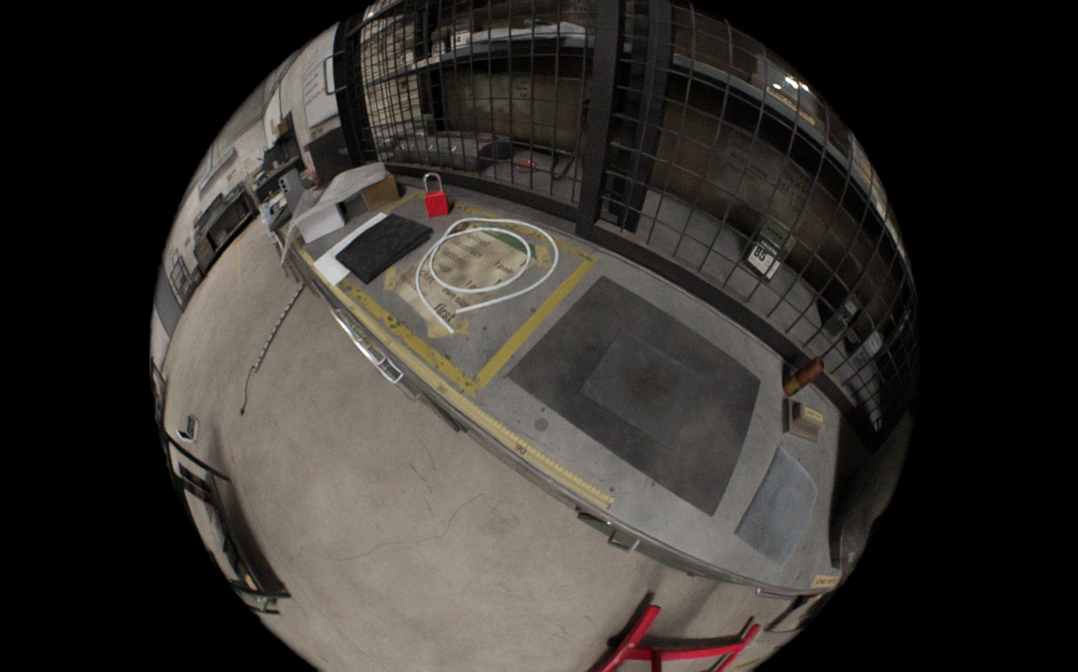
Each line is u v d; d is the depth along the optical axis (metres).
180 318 1.729
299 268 1.223
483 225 0.428
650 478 0.232
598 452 0.247
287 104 0.963
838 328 0.311
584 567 0.864
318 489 0.952
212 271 2.270
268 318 1.518
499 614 0.741
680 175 0.508
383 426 1.158
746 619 0.537
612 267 0.378
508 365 0.294
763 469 0.224
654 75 0.160
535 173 0.552
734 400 0.266
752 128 0.292
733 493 0.215
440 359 0.295
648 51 0.141
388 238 0.405
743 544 0.181
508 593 0.800
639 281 0.365
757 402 0.269
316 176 1.007
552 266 0.375
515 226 0.426
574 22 0.269
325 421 1.143
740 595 0.659
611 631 0.679
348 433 1.124
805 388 0.275
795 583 0.120
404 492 1.006
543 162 0.596
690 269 0.327
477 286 0.352
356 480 1.008
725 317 0.330
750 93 0.130
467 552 0.891
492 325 0.321
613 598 0.777
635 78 0.199
